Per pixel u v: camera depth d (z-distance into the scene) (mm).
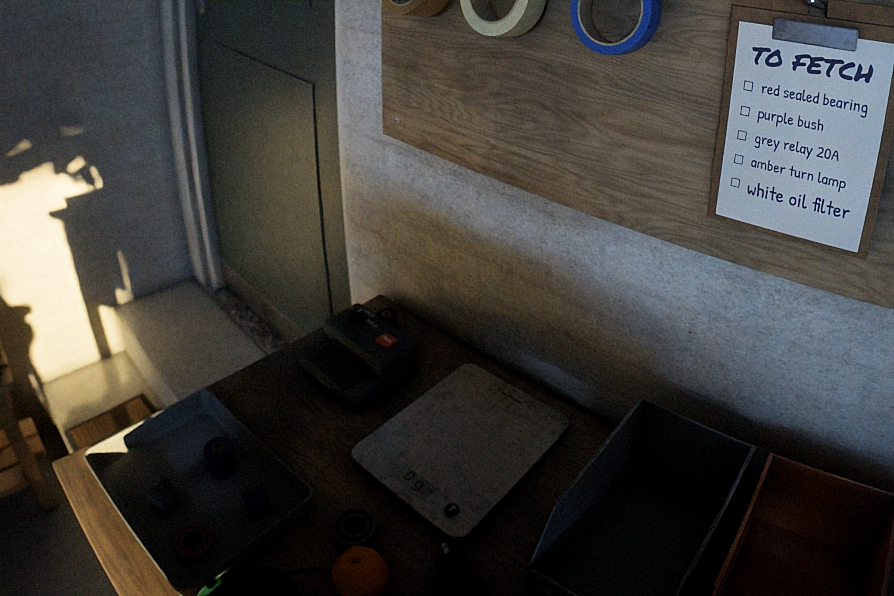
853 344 550
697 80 606
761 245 581
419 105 845
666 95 627
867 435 544
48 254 1220
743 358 621
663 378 683
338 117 1035
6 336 1098
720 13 586
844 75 506
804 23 517
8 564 739
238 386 697
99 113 1350
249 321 1437
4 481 849
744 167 564
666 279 668
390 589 449
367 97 946
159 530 444
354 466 604
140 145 1458
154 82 1487
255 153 1308
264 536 460
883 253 513
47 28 1214
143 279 1465
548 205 755
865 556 494
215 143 1457
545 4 703
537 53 716
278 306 1361
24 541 814
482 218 825
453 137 812
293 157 1200
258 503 497
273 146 1248
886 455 532
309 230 1202
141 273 1460
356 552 451
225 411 618
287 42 1168
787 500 541
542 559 473
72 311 1269
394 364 747
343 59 974
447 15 795
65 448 1120
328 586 438
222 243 1532
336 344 781
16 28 1145
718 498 589
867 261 522
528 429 682
